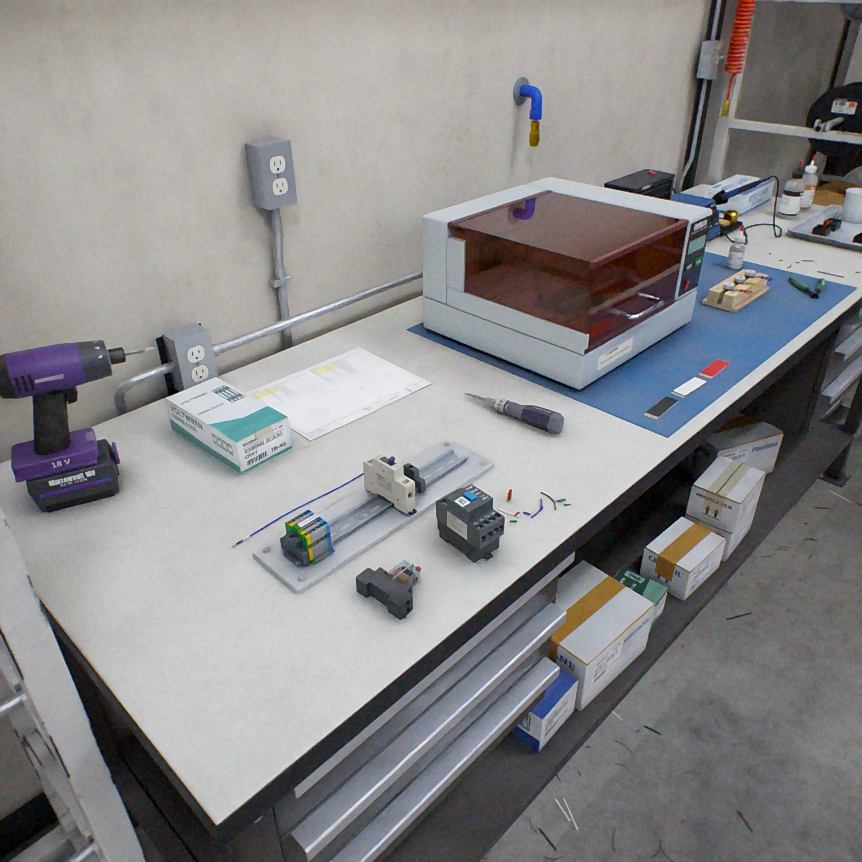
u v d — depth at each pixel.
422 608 0.892
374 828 0.963
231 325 1.445
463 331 1.470
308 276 1.538
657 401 1.301
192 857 1.327
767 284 1.763
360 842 0.947
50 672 0.729
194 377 1.320
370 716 0.794
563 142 1.998
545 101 1.879
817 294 1.684
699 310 1.637
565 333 1.288
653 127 2.303
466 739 1.072
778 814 1.582
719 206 2.266
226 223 1.354
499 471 1.130
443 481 1.097
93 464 1.057
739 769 1.671
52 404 1.005
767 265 1.879
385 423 1.253
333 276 1.587
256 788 0.699
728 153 2.756
